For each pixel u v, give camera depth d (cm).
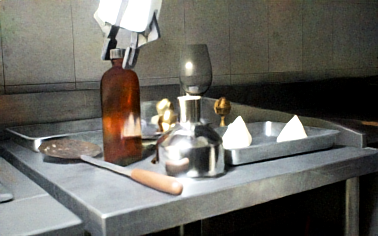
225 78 161.0
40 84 123.5
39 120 119.8
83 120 123.3
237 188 65.4
